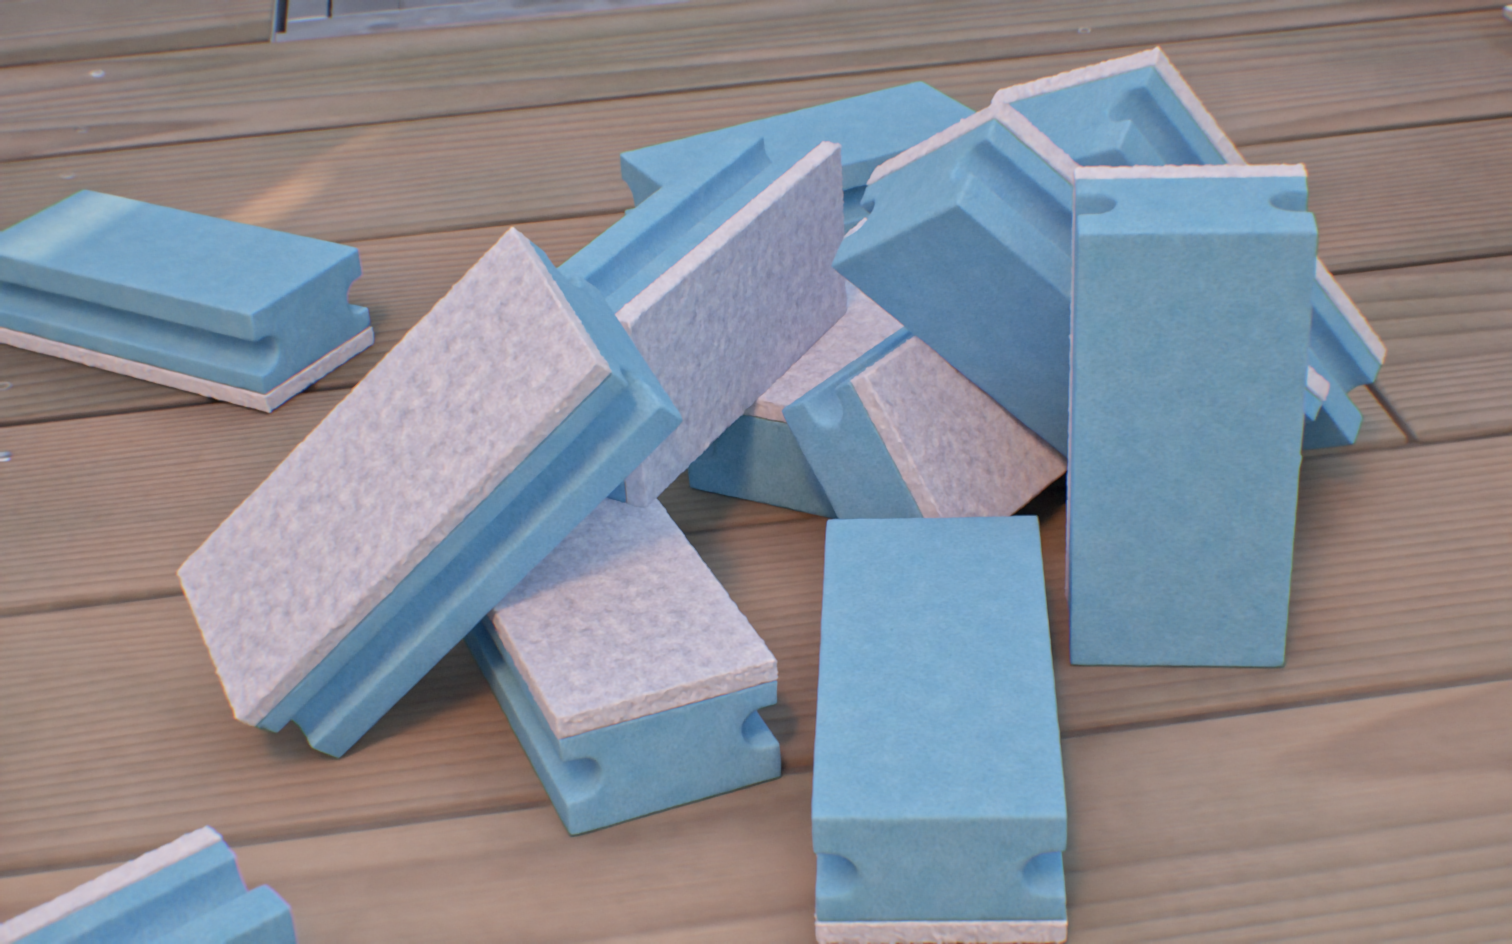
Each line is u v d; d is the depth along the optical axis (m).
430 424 0.730
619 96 1.273
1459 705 0.758
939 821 0.650
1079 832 0.713
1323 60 1.259
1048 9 1.352
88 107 1.298
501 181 1.176
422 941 0.687
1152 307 0.713
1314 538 0.849
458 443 0.719
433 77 1.310
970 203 0.749
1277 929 0.671
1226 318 0.713
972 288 0.780
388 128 1.246
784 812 0.729
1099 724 0.764
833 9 1.372
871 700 0.699
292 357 0.980
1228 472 0.742
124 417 0.980
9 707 0.801
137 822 0.742
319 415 0.972
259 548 0.755
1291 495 0.744
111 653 0.826
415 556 0.718
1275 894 0.684
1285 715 0.759
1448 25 1.294
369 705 0.753
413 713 0.785
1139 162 0.772
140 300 0.983
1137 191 0.723
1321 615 0.806
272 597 0.743
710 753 0.728
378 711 0.757
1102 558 0.763
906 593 0.748
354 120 1.260
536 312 0.721
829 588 0.752
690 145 1.081
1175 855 0.702
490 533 0.740
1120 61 0.795
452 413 0.726
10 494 0.929
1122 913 0.681
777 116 1.107
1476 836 0.702
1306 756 0.740
